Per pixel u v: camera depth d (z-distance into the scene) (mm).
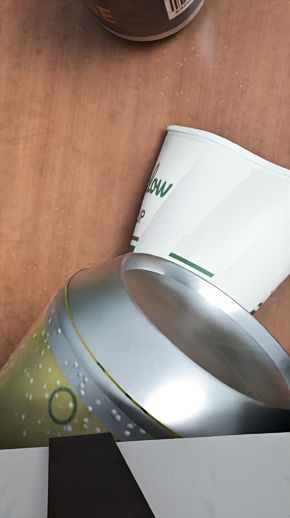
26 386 134
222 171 305
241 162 307
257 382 143
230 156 307
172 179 310
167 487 62
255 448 75
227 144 307
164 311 144
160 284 157
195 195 303
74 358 126
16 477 68
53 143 351
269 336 165
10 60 354
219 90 339
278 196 297
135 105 345
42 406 129
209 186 304
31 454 78
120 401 120
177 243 298
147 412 119
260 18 336
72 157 349
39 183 352
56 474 64
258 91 336
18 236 353
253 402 124
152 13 296
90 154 348
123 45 345
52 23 351
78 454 73
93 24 348
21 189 353
